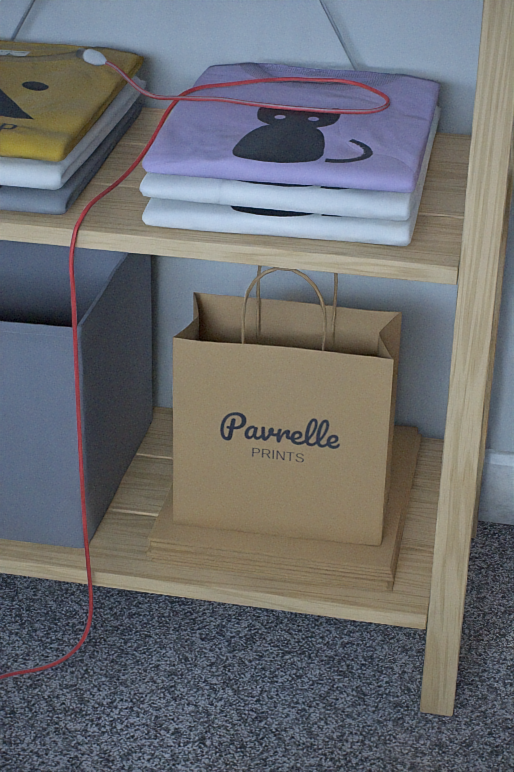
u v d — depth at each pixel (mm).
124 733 1613
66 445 1626
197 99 1572
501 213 1381
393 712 1649
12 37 1778
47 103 1555
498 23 1305
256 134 1494
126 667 1705
